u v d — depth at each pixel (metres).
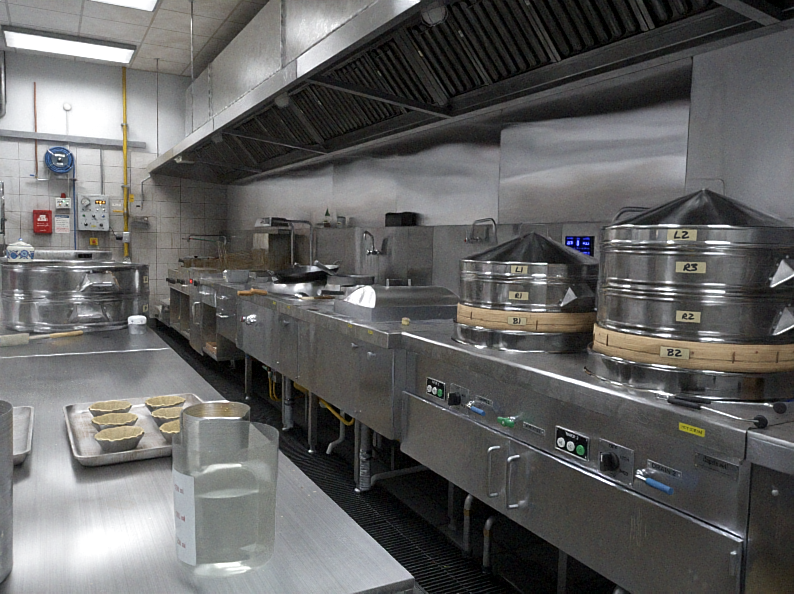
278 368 3.742
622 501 1.542
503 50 3.010
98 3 5.737
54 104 7.618
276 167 6.472
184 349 6.633
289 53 4.517
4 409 0.685
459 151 3.736
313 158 5.613
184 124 8.327
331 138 5.061
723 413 1.324
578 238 2.738
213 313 5.627
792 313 1.495
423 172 4.100
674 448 1.430
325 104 4.733
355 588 0.648
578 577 2.247
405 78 3.749
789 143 2.071
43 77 7.542
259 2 5.620
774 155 2.115
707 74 2.324
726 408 1.422
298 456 3.447
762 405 1.416
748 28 2.096
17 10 5.967
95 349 1.969
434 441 2.299
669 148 2.472
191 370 1.692
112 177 7.979
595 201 2.813
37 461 0.988
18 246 5.352
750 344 1.495
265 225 5.399
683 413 1.382
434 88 3.598
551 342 2.090
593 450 1.644
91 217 7.789
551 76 2.892
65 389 1.452
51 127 7.623
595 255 2.663
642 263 1.590
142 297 2.489
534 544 2.487
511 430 1.938
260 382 5.186
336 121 4.793
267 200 7.047
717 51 2.288
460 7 3.016
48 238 7.705
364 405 2.713
